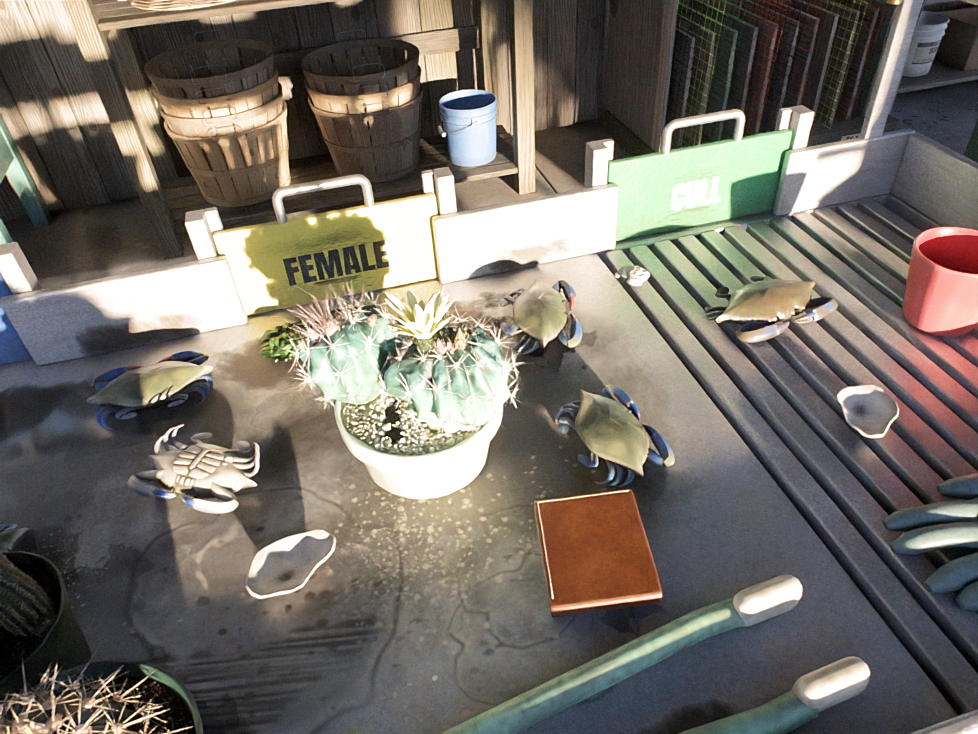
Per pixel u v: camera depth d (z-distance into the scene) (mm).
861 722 530
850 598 606
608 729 535
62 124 2895
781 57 2962
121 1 2464
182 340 932
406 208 932
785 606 583
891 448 729
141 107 2859
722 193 1057
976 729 490
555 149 3357
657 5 2766
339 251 943
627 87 3166
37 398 859
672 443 750
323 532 661
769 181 1068
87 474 760
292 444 778
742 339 848
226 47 2815
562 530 649
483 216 950
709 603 609
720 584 622
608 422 733
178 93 2513
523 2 2564
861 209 1111
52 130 2898
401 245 963
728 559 641
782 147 1037
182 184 3006
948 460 713
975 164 972
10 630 513
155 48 2824
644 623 598
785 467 717
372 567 654
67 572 667
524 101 2789
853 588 613
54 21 2679
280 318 958
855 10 2878
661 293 976
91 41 2274
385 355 673
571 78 3368
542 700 532
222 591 643
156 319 910
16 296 848
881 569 625
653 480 714
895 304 910
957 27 3480
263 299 955
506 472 731
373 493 720
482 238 970
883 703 539
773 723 512
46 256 2849
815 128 3142
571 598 597
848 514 686
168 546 684
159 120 2929
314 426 798
